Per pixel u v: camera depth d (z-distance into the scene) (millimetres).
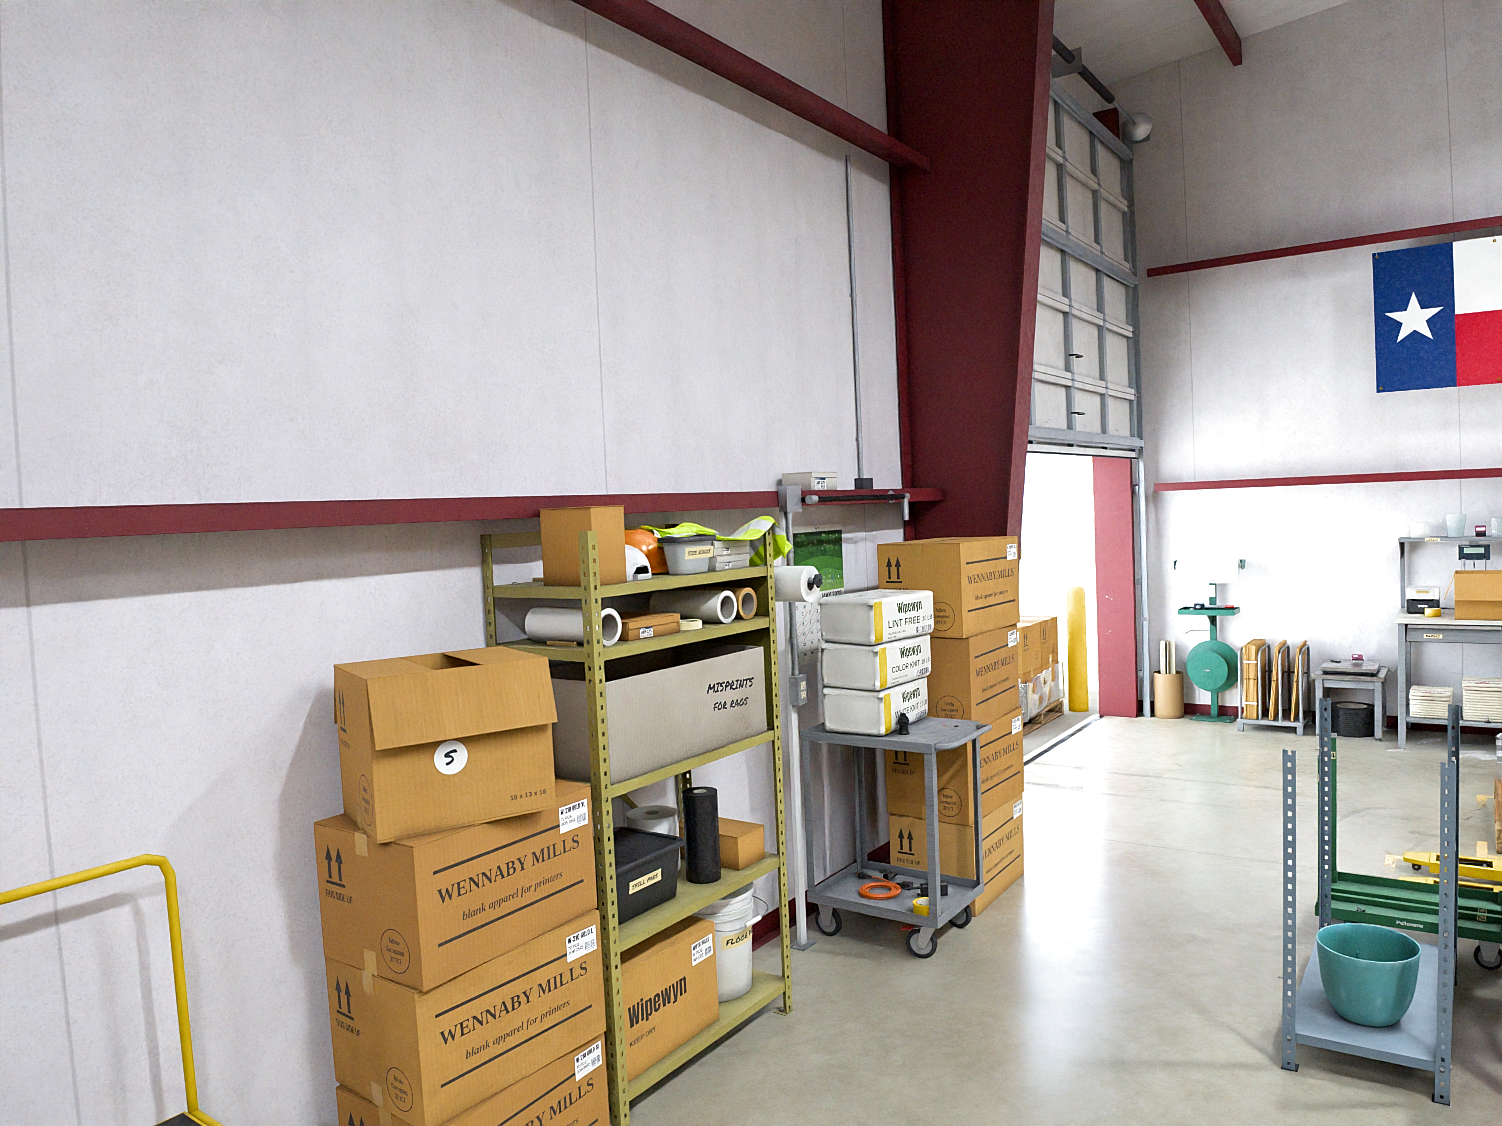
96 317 2292
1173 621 8417
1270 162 7767
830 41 4926
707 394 4122
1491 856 4828
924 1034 3512
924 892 4326
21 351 2167
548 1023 2755
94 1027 2264
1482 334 6887
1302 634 7858
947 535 5424
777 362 4527
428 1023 2456
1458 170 7061
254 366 2600
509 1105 2638
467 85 3155
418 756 2488
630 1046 3079
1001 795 4745
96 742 2285
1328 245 7406
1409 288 7122
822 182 4850
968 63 5184
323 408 2758
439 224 3070
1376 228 7386
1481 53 6924
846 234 5025
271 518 2428
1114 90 8406
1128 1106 3016
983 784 4589
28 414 2178
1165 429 8359
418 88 3007
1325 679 7342
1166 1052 3303
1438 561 7299
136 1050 2337
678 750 3252
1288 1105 2962
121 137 2332
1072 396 6946
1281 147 7715
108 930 2296
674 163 3966
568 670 3413
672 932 3352
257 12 2599
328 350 2771
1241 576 8091
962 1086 3178
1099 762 7011
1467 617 6601
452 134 3109
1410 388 7162
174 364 2436
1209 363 8128
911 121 5388
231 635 2547
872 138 4837
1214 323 8086
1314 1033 3123
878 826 5229
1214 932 4197
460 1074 2526
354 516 2610
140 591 2369
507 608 3276
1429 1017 3164
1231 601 8146
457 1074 2520
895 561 4618
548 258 3430
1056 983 3834
